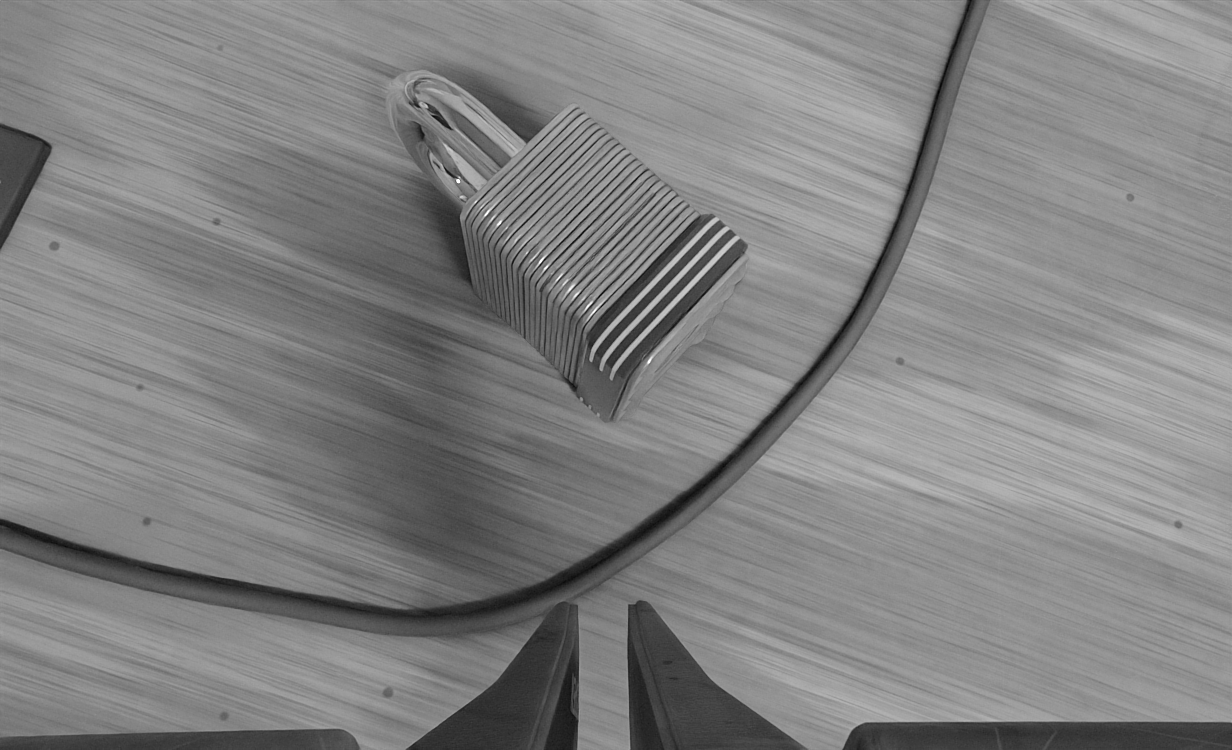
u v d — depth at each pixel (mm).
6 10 224
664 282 172
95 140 220
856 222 236
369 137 227
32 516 205
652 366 173
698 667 109
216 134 223
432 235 224
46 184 218
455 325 221
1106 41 252
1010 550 225
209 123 224
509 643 210
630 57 237
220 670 203
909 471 226
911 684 218
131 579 201
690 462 221
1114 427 233
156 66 225
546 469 218
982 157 242
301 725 203
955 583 223
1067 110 247
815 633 217
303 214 222
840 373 229
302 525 210
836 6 246
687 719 93
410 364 219
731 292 189
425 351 220
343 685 205
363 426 215
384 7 233
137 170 220
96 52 224
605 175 178
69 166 219
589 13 238
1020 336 235
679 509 216
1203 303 241
